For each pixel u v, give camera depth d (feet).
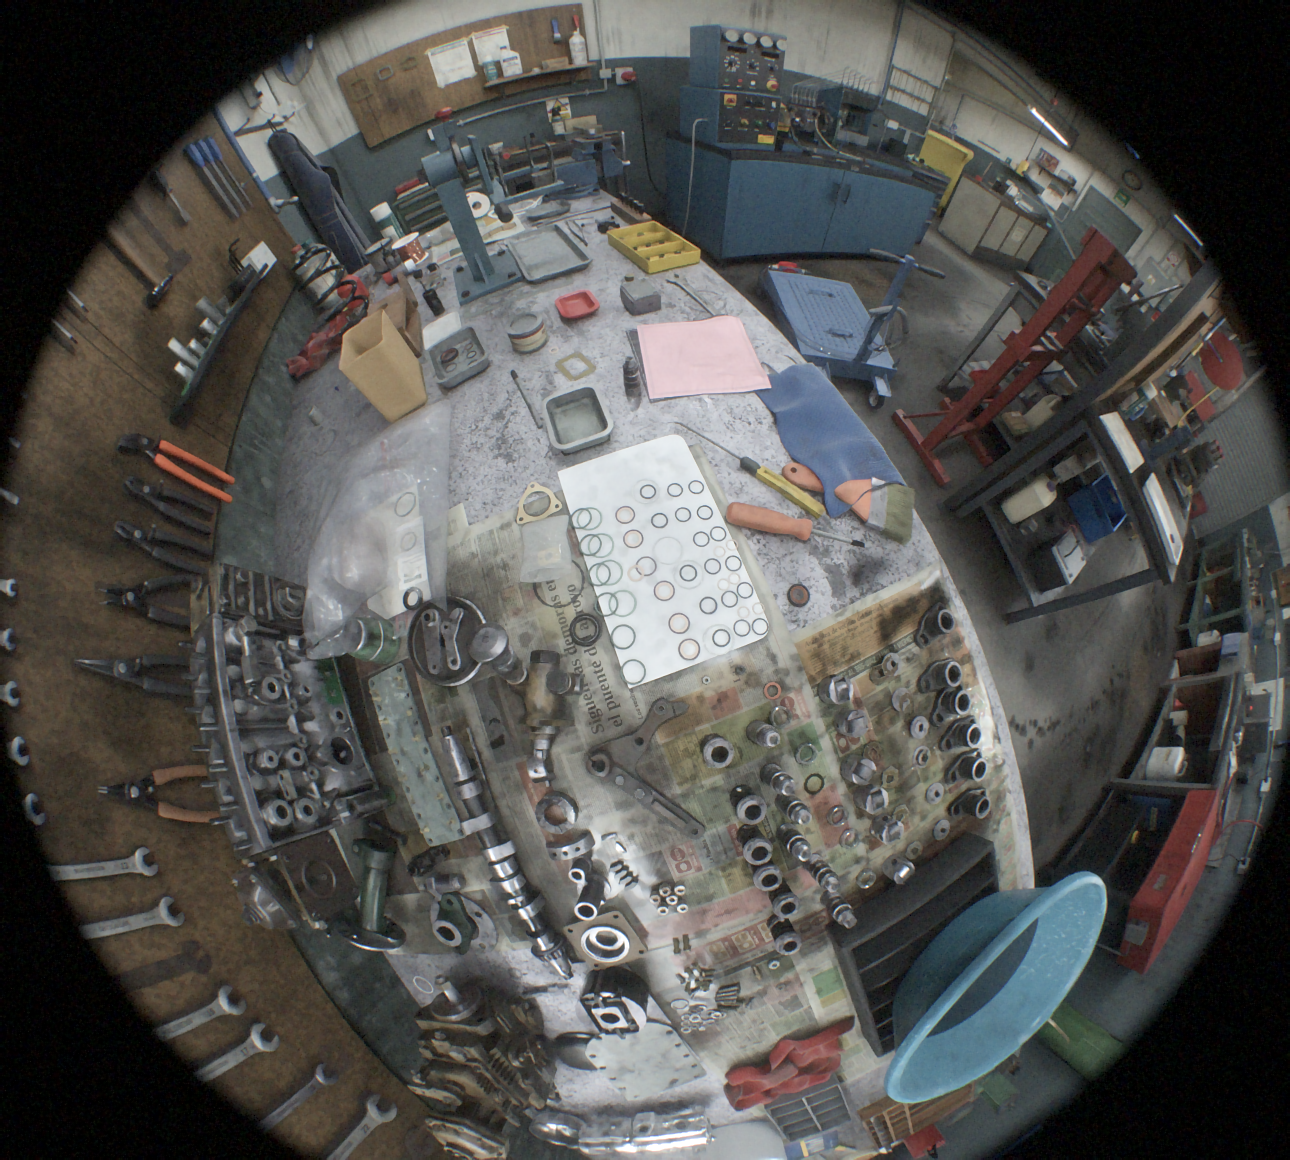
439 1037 0.621
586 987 0.958
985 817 1.122
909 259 2.544
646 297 1.710
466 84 1.747
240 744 0.689
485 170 1.166
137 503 0.573
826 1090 0.711
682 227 5.958
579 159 1.998
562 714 1.331
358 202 3.157
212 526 1.068
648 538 1.458
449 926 1.026
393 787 1.271
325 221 1.940
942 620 1.295
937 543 4.479
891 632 1.348
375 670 1.389
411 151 2.729
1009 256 6.636
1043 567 3.428
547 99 2.685
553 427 1.554
